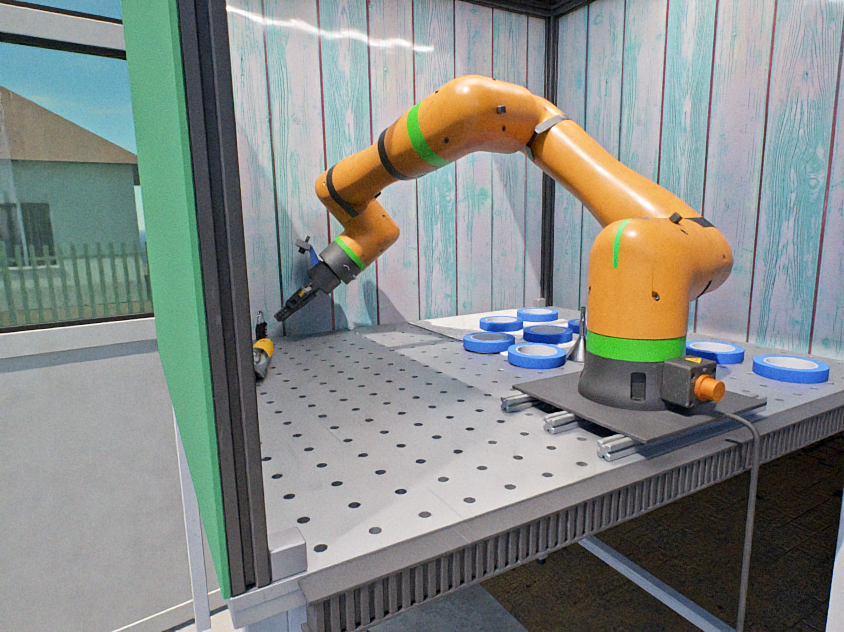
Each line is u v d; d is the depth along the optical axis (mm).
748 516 654
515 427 728
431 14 1416
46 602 1383
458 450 662
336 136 1336
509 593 1730
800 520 2115
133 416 1448
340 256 1247
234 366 388
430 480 583
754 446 639
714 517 2145
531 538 514
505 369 1011
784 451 737
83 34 1272
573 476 587
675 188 1311
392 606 443
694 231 756
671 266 687
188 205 352
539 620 1610
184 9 335
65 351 1337
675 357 715
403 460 633
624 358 716
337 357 1122
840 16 983
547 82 1623
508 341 1133
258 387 925
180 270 441
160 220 620
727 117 1183
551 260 1708
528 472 598
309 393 888
